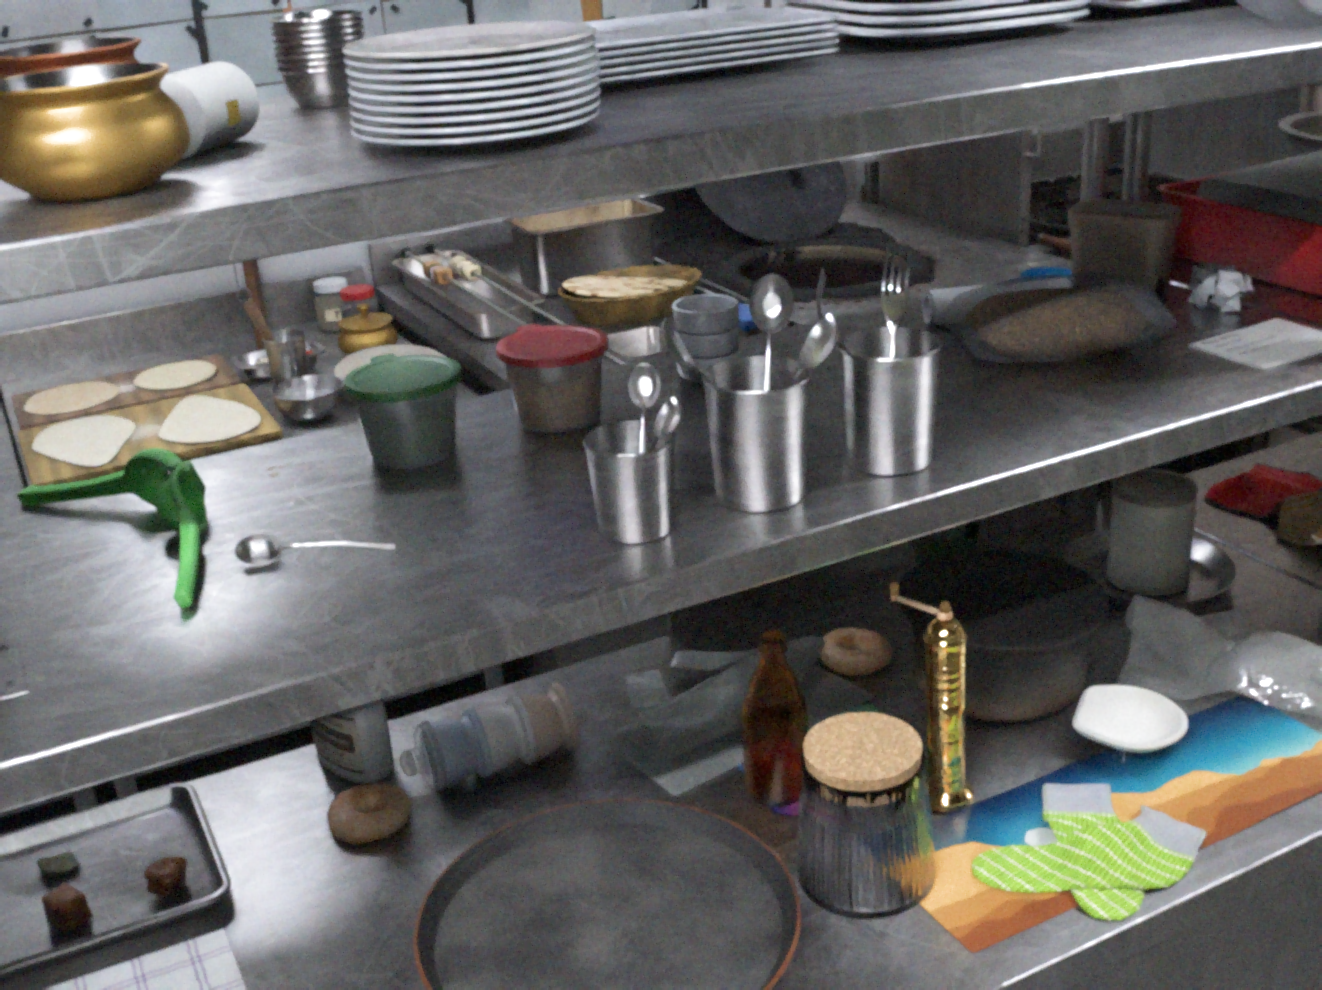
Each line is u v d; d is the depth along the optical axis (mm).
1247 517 2013
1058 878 1329
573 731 1547
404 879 1398
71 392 2771
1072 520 2036
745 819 1454
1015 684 1550
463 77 996
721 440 1250
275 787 1554
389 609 1142
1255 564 1883
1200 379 1503
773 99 1177
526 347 1472
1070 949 1251
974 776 1497
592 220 3200
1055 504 2043
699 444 1422
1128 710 1558
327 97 1283
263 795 1541
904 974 1238
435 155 1037
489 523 1280
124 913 1370
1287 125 3118
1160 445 1392
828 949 1273
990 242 3276
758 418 1224
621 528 1217
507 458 1419
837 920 1307
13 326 2938
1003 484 1311
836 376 1579
